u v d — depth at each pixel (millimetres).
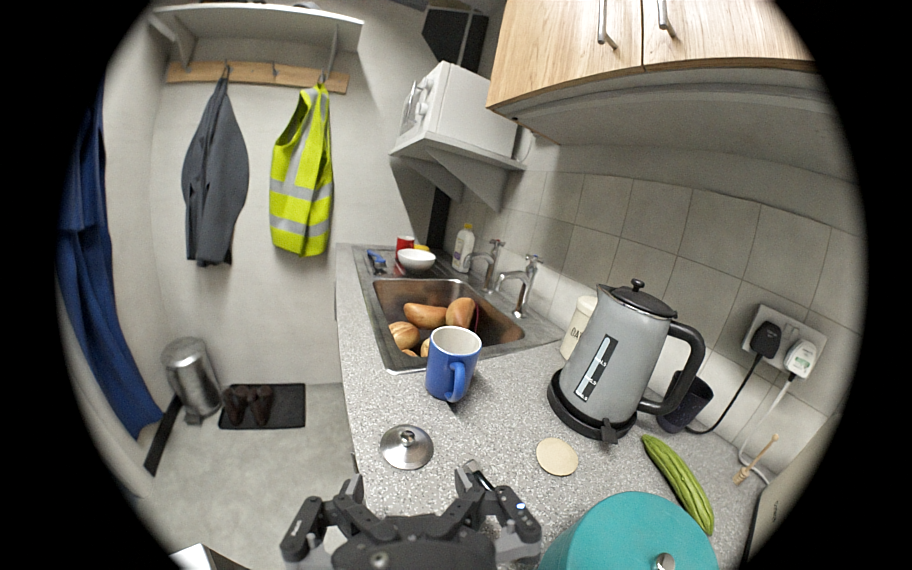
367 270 813
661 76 205
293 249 907
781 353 173
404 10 813
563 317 663
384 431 265
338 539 508
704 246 341
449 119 668
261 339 1019
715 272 321
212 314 842
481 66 1079
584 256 610
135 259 468
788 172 176
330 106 865
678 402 249
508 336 666
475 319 812
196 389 669
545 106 424
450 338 390
